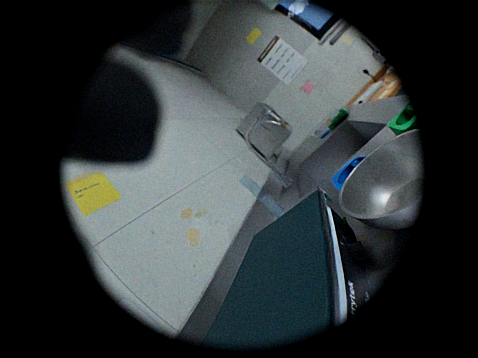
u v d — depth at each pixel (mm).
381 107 528
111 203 300
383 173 246
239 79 1687
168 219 363
